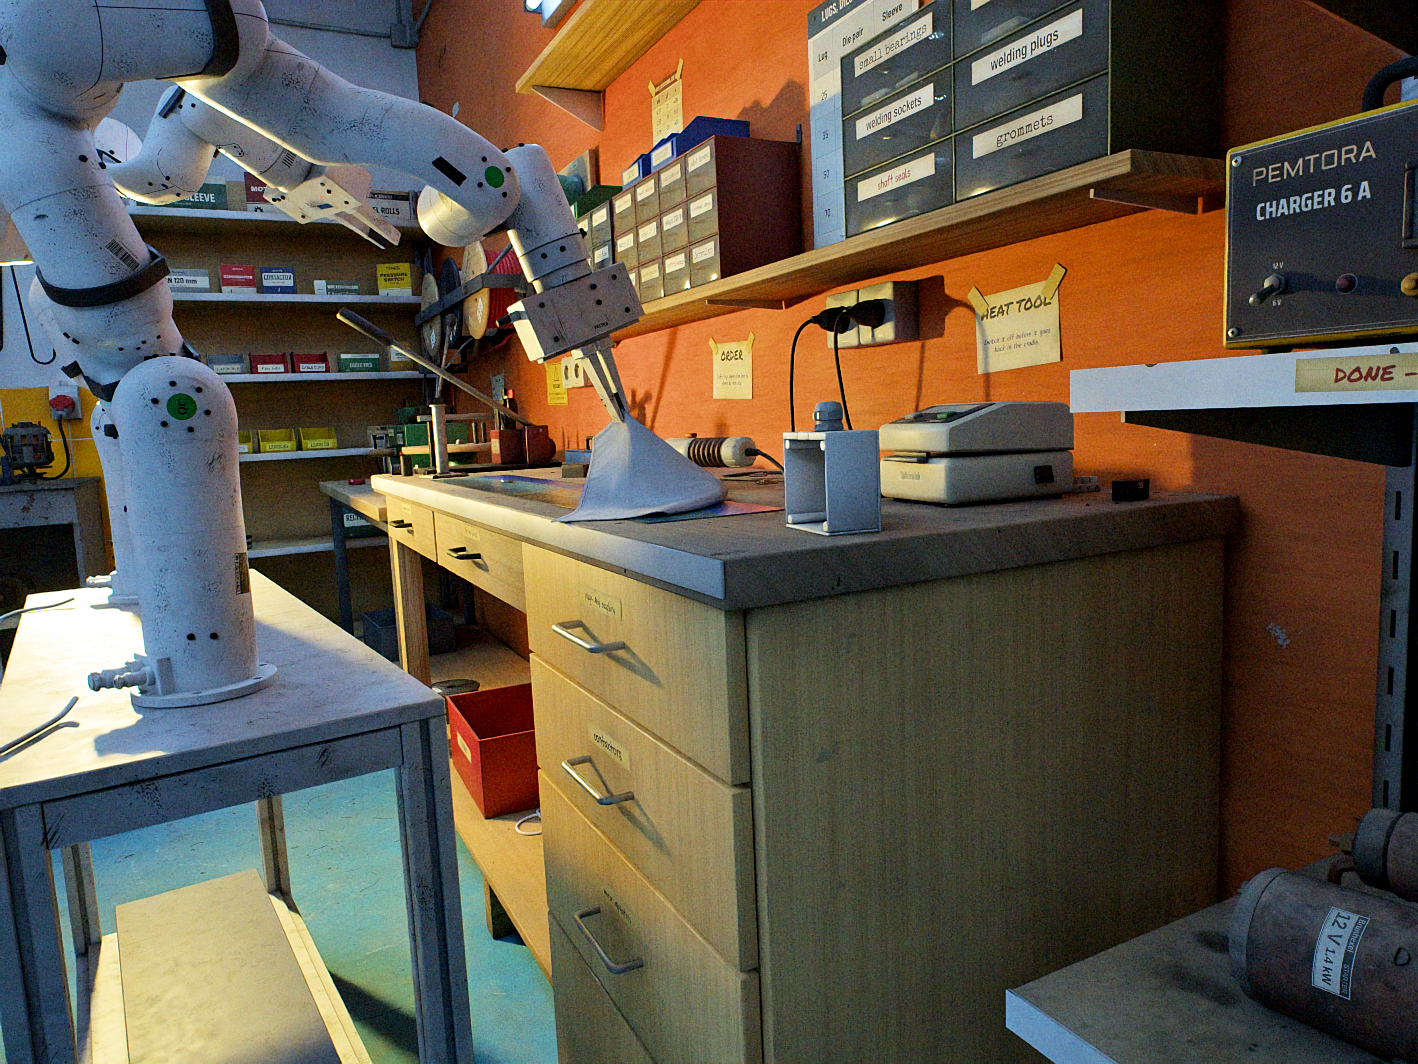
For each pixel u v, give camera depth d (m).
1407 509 0.777
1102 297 1.079
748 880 0.744
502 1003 1.615
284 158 1.211
